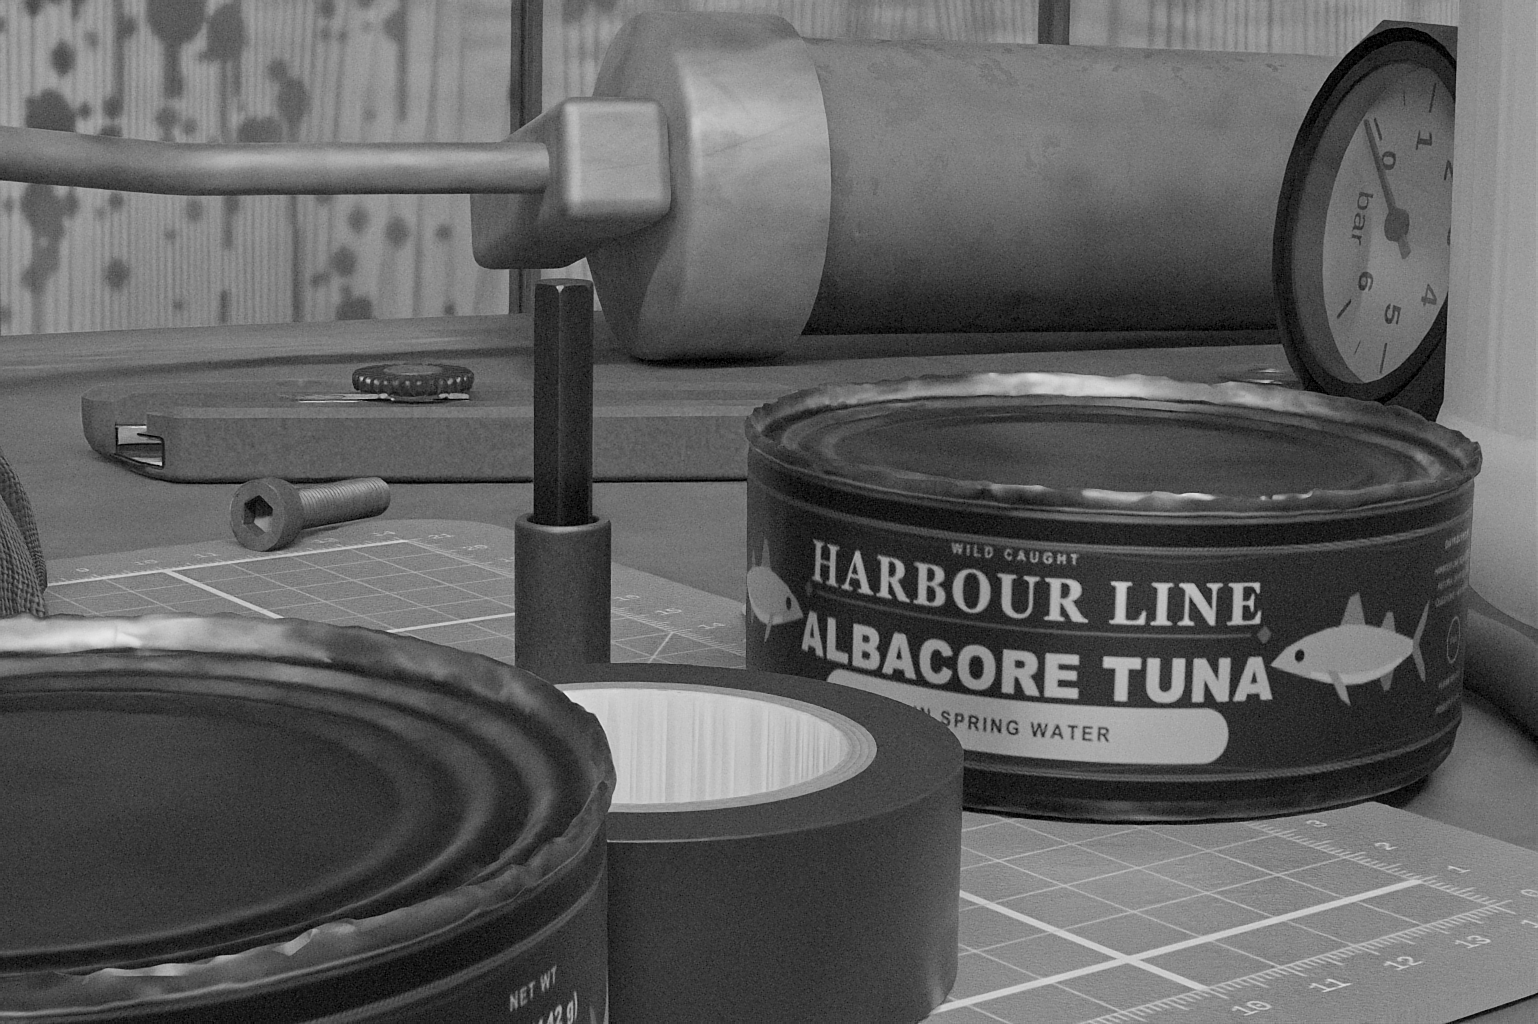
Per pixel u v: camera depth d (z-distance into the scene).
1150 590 0.319
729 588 0.451
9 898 0.199
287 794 0.221
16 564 0.366
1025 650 0.322
